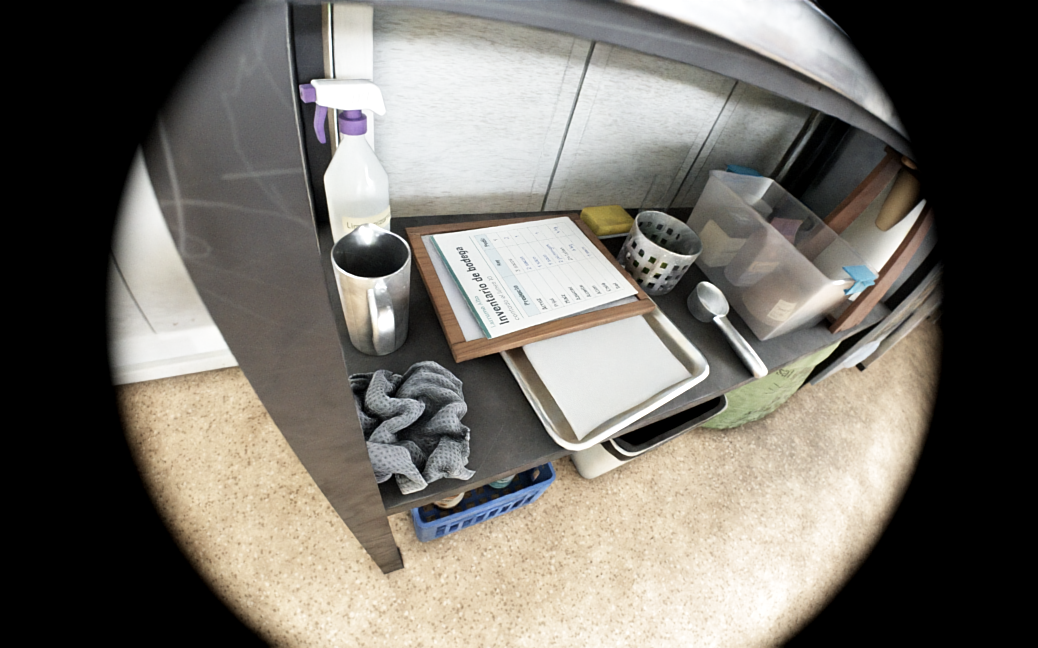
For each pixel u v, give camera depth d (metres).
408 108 0.586
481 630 0.630
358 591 0.626
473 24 0.525
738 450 1.036
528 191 0.815
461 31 0.527
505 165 0.742
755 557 0.827
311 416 0.167
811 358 0.834
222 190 0.081
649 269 0.649
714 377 0.559
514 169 0.758
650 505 0.872
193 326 0.737
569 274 0.590
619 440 0.698
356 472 0.236
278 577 0.601
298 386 0.148
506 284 0.541
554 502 0.829
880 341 1.354
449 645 0.602
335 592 0.614
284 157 0.082
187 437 0.713
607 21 0.090
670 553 0.801
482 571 0.702
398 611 0.621
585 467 0.844
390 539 0.432
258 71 0.067
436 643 0.599
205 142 0.072
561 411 0.455
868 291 0.654
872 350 1.226
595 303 0.558
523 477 0.847
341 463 0.218
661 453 0.976
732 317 0.673
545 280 0.567
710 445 1.027
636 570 0.763
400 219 0.639
